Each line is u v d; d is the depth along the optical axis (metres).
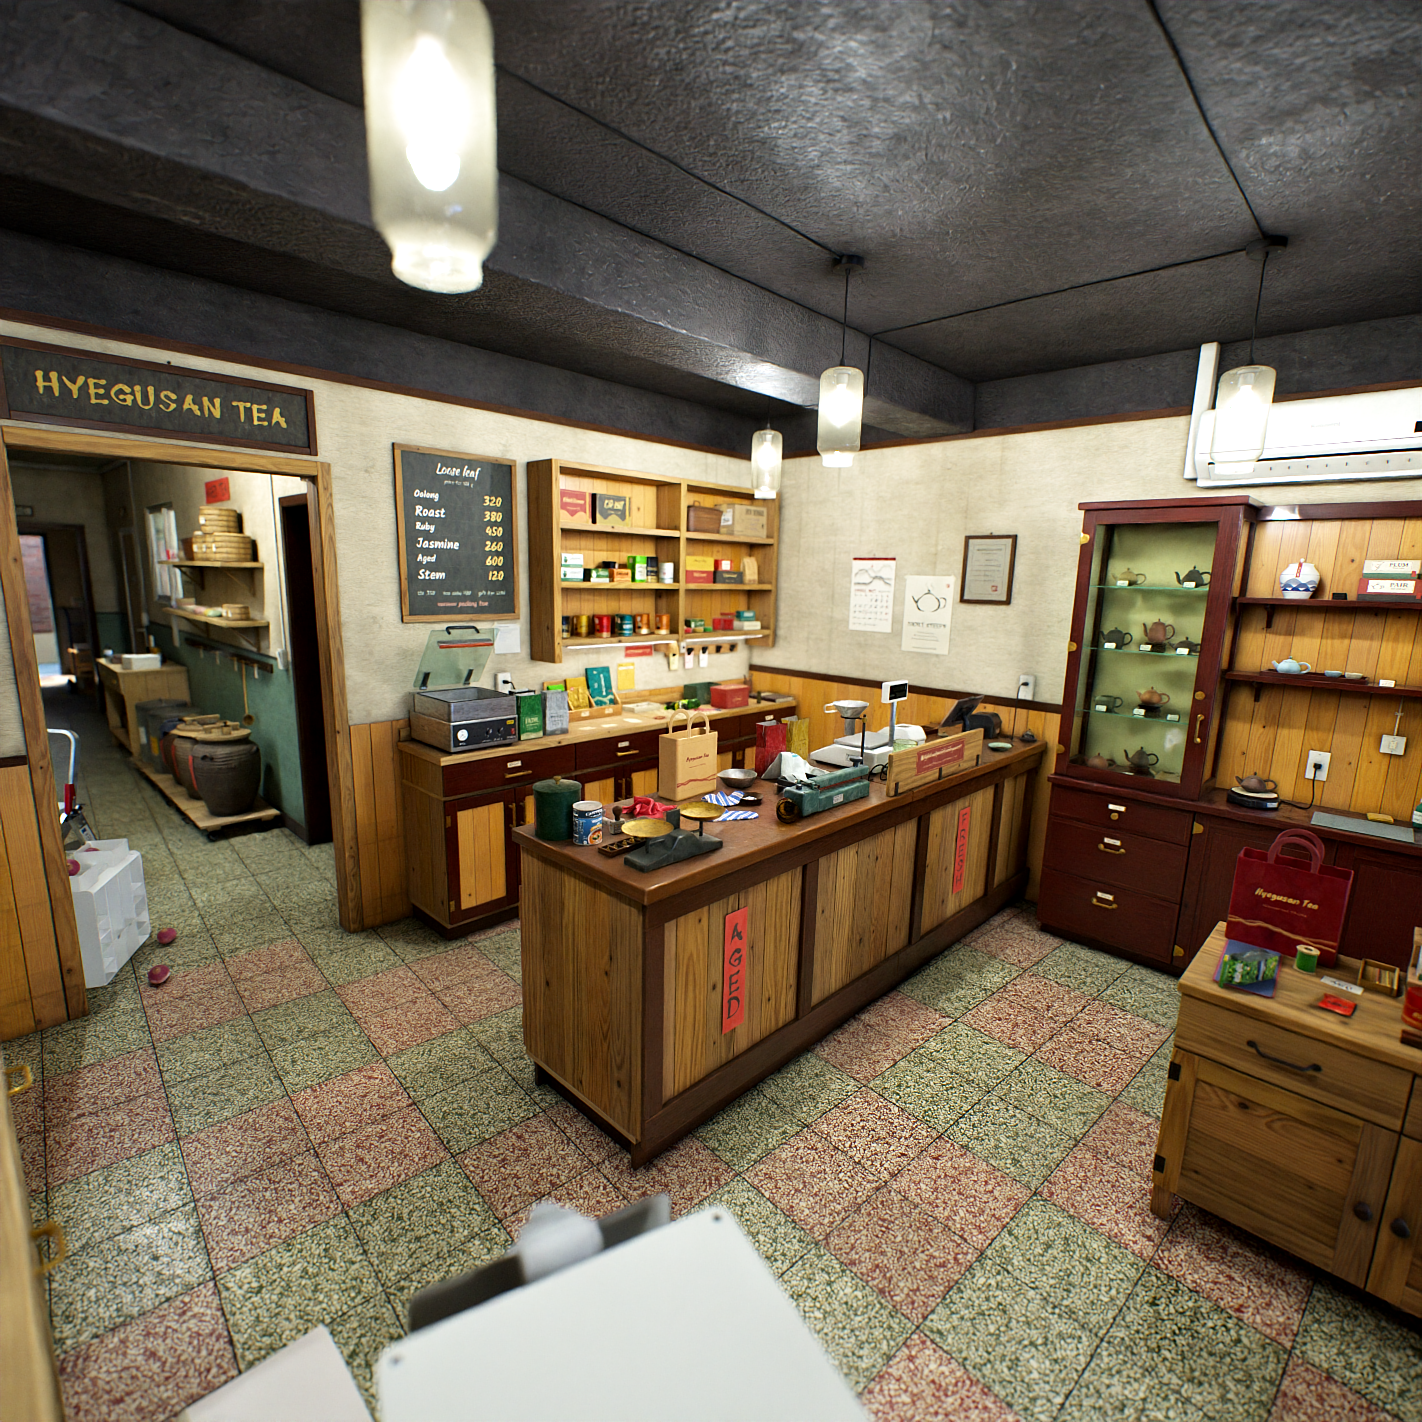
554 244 2.099
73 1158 2.157
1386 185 1.919
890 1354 1.672
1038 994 3.162
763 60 1.521
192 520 5.705
